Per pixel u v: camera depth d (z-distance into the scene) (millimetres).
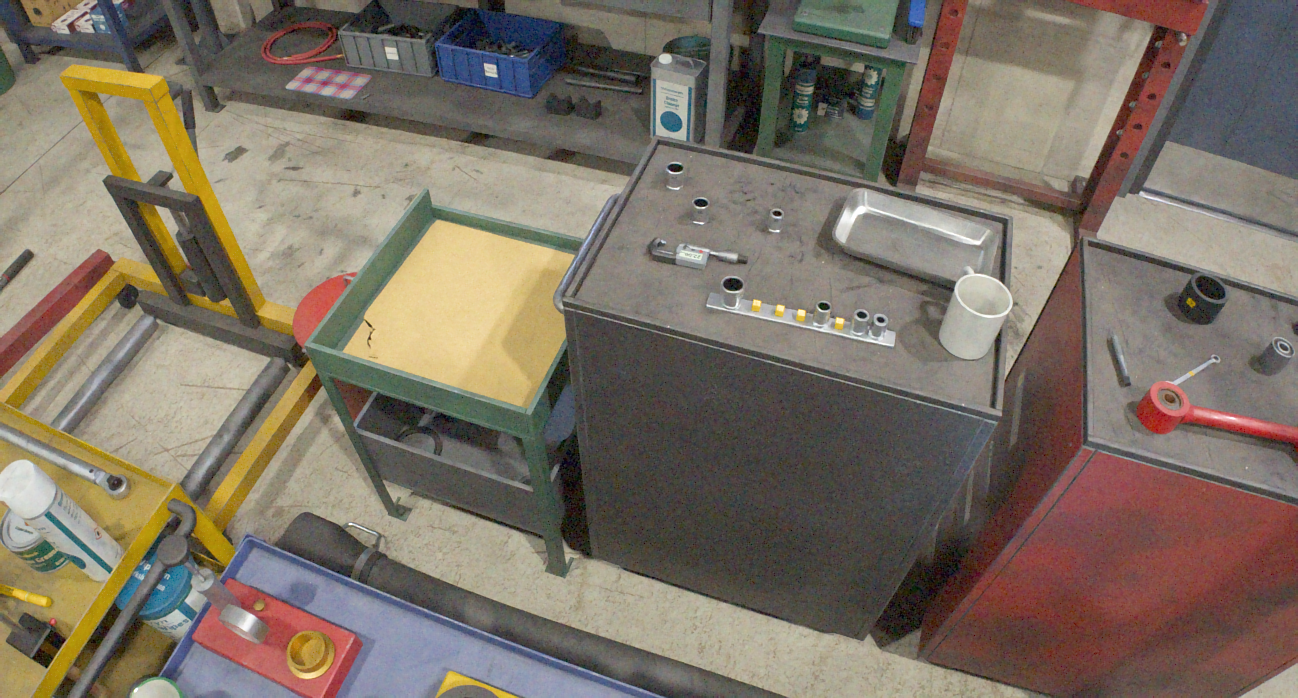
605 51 3184
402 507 2113
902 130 3053
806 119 2610
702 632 1894
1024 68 2678
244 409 2222
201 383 2390
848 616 1641
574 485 1885
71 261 2765
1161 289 1205
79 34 3565
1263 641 1208
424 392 1522
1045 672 1545
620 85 2979
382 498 2023
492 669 1040
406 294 1736
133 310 2594
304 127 3225
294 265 2706
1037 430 1265
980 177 2762
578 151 2827
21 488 904
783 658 1848
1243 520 1015
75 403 2242
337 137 3168
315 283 2648
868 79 2577
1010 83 2741
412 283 1757
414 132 3169
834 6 2244
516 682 1029
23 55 3747
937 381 1099
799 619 1731
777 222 1270
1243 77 2415
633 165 2998
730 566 1649
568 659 1774
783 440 1258
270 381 2294
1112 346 1125
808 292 1208
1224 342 1133
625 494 1570
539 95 2992
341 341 1663
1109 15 2419
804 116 2596
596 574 1993
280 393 2361
